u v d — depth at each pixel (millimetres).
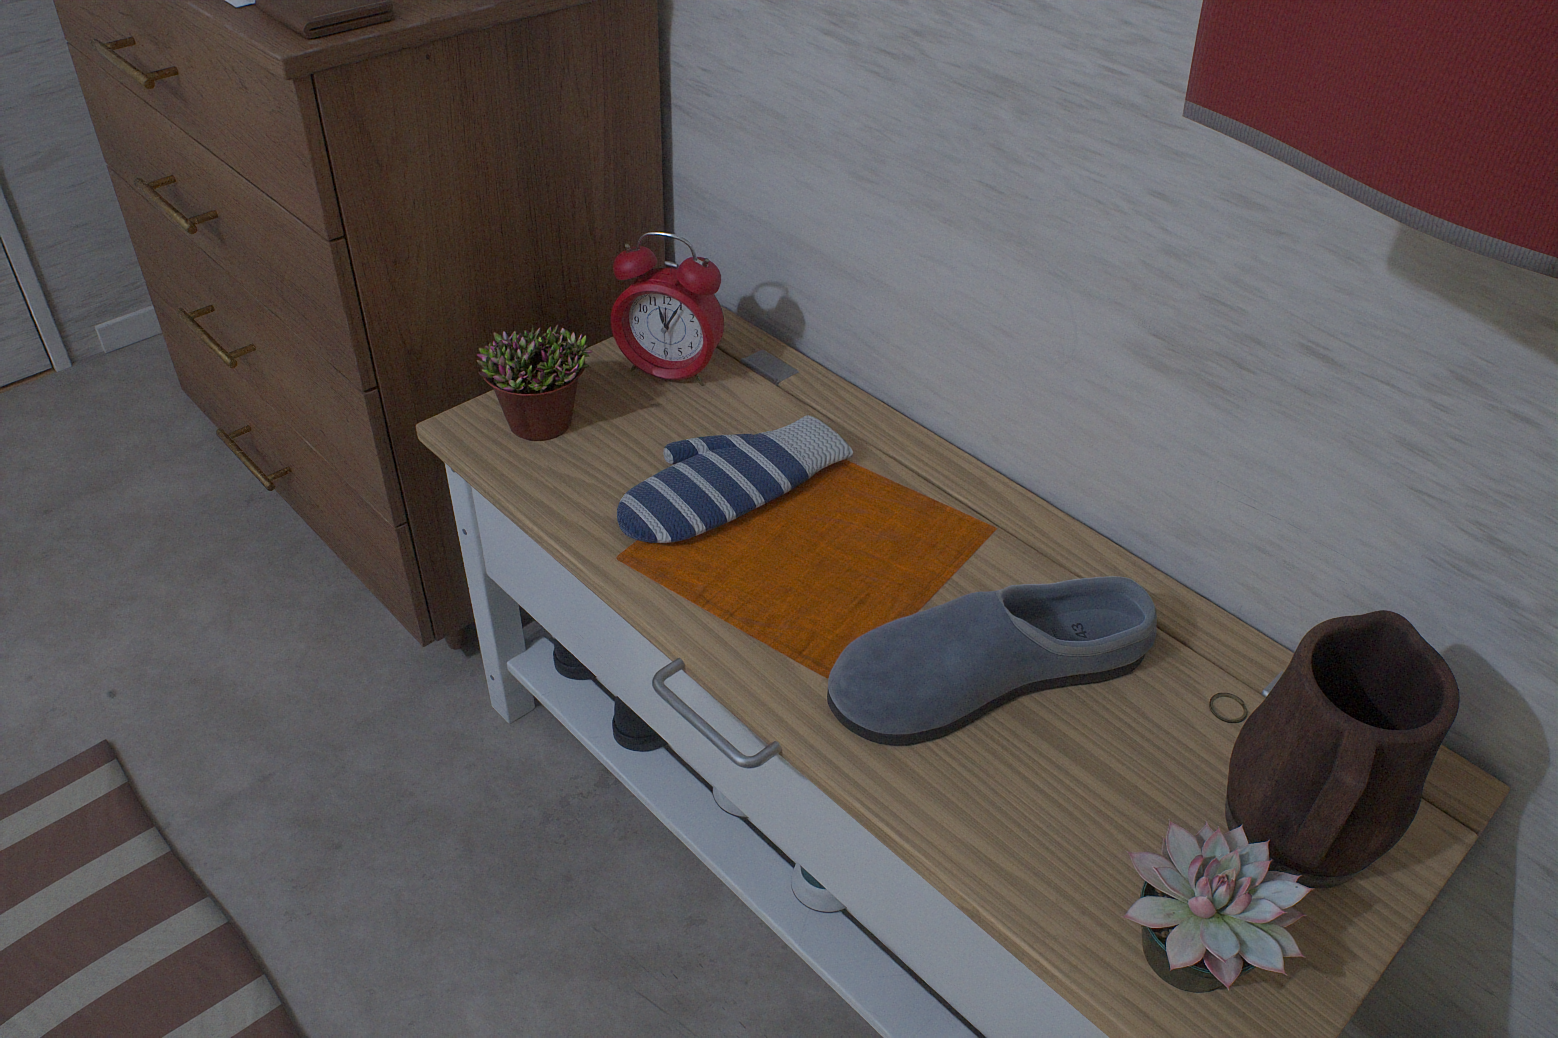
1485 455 855
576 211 1353
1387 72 538
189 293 1641
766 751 949
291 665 1604
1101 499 1156
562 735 1533
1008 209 1083
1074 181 1016
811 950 1198
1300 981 806
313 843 1397
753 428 1260
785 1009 1266
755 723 971
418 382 1320
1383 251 846
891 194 1182
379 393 1297
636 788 1340
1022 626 947
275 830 1409
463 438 1231
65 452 1932
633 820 1440
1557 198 515
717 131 1335
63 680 1568
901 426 1271
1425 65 523
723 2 1234
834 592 1078
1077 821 902
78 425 1987
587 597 1182
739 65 1260
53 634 1629
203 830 1404
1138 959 817
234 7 1117
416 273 1246
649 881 1378
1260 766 833
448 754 1503
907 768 935
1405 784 780
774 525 1144
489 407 1273
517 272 1339
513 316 1367
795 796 1040
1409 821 813
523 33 1189
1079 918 840
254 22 1086
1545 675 893
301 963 1283
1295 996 798
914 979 1178
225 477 1896
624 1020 1250
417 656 1625
